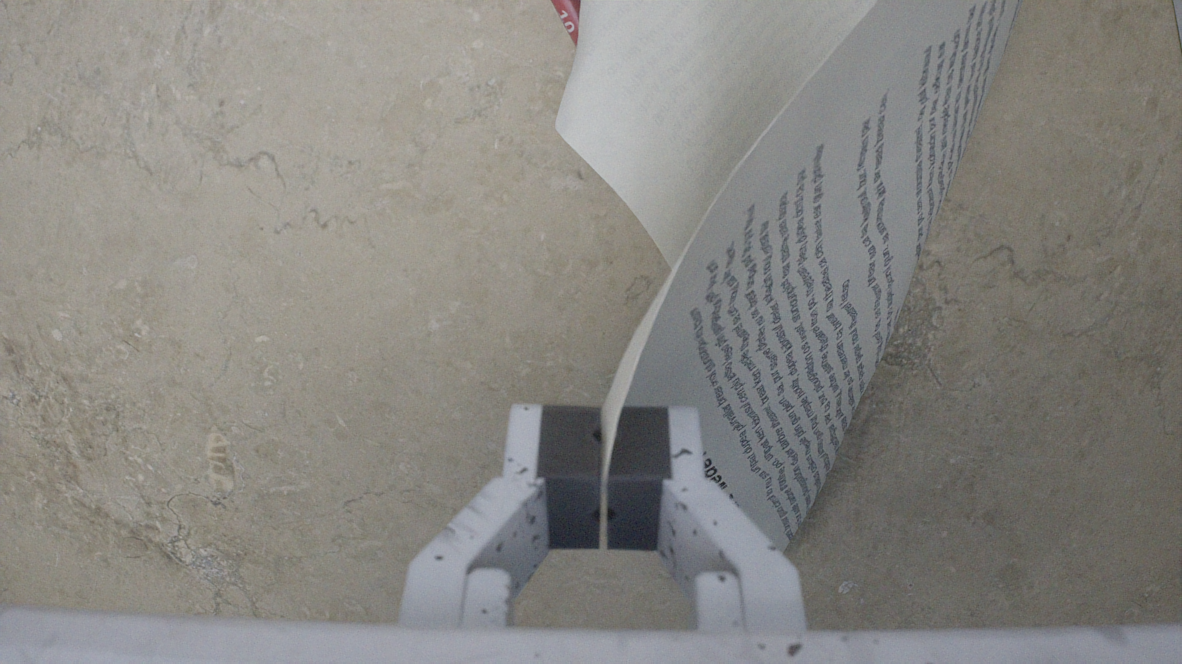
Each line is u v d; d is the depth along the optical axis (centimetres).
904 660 10.1
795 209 18.4
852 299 23.3
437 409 31.0
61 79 26.7
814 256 20.8
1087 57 25.6
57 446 32.1
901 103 18.7
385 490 32.4
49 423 31.7
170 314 29.8
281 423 31.4
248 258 28.9
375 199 28.0
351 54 26.2
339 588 34.3
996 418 30.5
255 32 26.0
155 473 32.4
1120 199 27.3
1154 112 26.1
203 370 30.6
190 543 33.7
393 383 30.6
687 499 13.0
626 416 14.4
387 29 25.9
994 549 32.8
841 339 24.2
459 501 32.5
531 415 14.4
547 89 26.5
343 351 30.2
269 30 26.0
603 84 22.3
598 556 33.3
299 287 29.3
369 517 32.9
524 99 26.6
